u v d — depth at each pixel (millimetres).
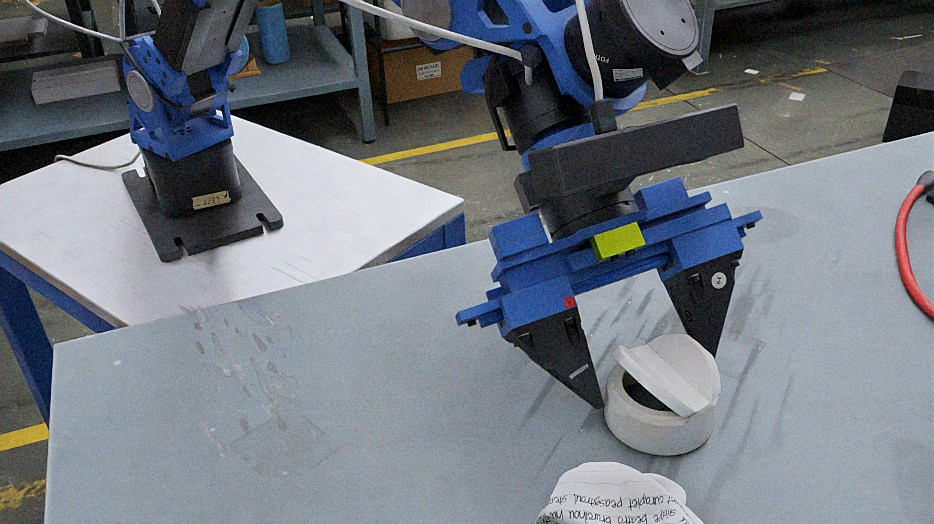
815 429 494
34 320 1010
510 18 468
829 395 518
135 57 780
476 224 2375
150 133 820
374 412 521
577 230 489
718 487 460
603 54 452
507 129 2912
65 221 878
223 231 827
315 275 772
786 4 3999
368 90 2755
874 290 608
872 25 3694
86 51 3149
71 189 939
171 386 550
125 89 2728
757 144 2736
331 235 832
